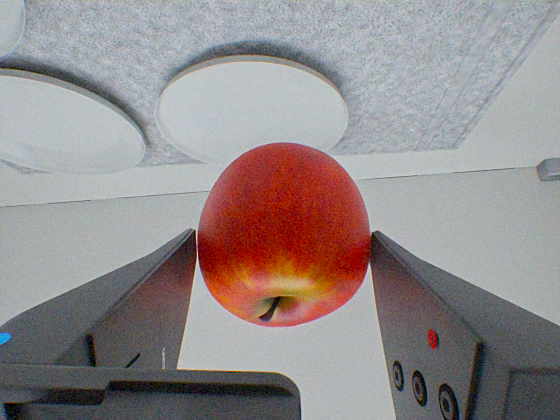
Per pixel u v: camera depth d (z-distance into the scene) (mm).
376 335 528
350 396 507
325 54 340
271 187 110
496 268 533
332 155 525
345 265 111
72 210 684
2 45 300
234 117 420
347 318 543
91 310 77
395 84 381
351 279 117
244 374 58
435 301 83
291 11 295
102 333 73
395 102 410
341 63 351
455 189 583
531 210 553
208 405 53
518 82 385
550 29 318
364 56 343
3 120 418
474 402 69
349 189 119
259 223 107
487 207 565
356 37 321
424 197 586
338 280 112
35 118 415
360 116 434
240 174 119
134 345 87
